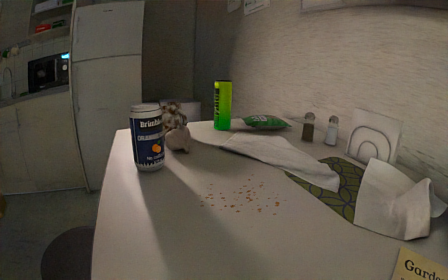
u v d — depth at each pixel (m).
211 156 0.448
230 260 0.188
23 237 0.729
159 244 0.201
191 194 0.304
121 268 0.159
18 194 1.115
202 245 0.207
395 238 0.181
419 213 0.182
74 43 1.025
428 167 0.333
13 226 0.758
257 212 0.267
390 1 0.320
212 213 0.263
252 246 0.207
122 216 0.237
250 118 0.696
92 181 1.396
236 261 0.187
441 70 0.255
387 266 0.144
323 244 0.201
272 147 0.506
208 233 0.226
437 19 0.211
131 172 0.357
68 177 1.403
